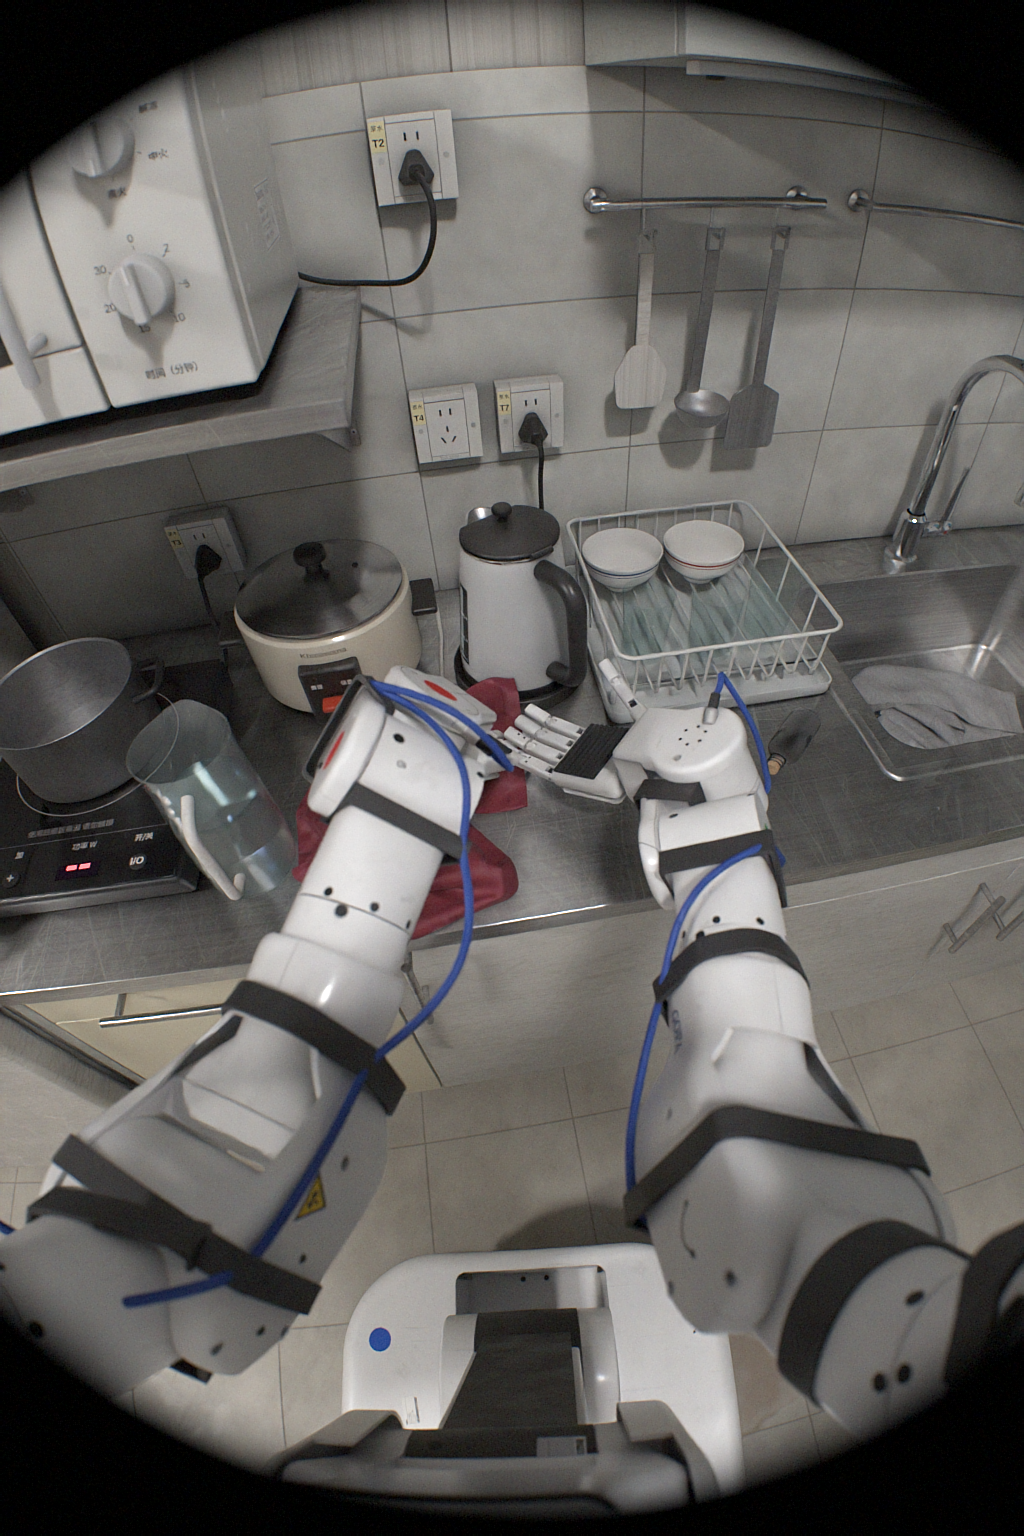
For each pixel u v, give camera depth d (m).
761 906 0.450
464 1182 1.238
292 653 0.777
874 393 0.919
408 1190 1.231
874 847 0.714
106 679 0.825
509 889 0.685
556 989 0.939
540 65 0.591
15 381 0.421
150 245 0.381
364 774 0.410
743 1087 0.356
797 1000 0.402
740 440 0.886
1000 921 1.014
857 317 0.833
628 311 0.797
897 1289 0.213
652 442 0.935
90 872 0.671
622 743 0.600
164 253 0.386
